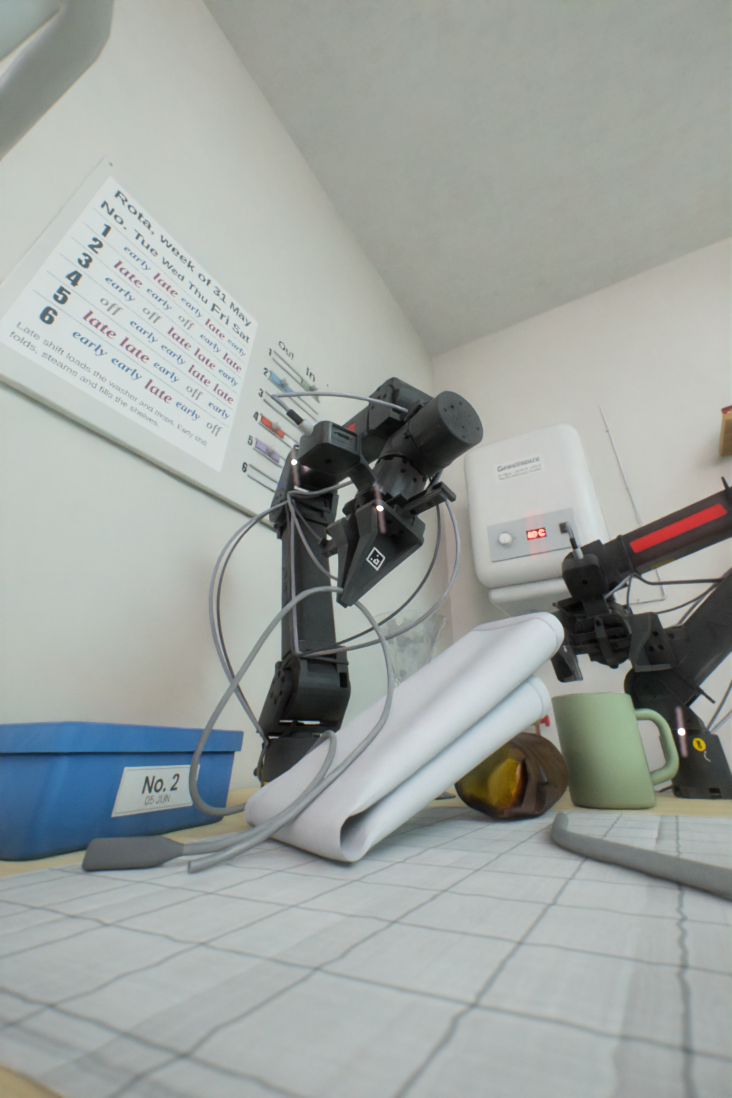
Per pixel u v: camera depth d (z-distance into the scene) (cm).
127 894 16.6
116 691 56.7
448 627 157.3
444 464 44.2
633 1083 6.9
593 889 16.5
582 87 142.1
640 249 188.4
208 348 86.1
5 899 16.2
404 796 23.3
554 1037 8.0
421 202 171.4
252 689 75.4
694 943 11.8
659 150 157.3
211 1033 8.3
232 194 111.4
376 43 132.8
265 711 46.3
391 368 178.3
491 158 158.9
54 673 51.4
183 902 15.6
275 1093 6.8
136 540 64.5
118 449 65.9
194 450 76.2
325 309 140.1
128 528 64.0
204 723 66.1
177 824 30.6
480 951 11.5
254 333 100.5
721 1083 6.9
